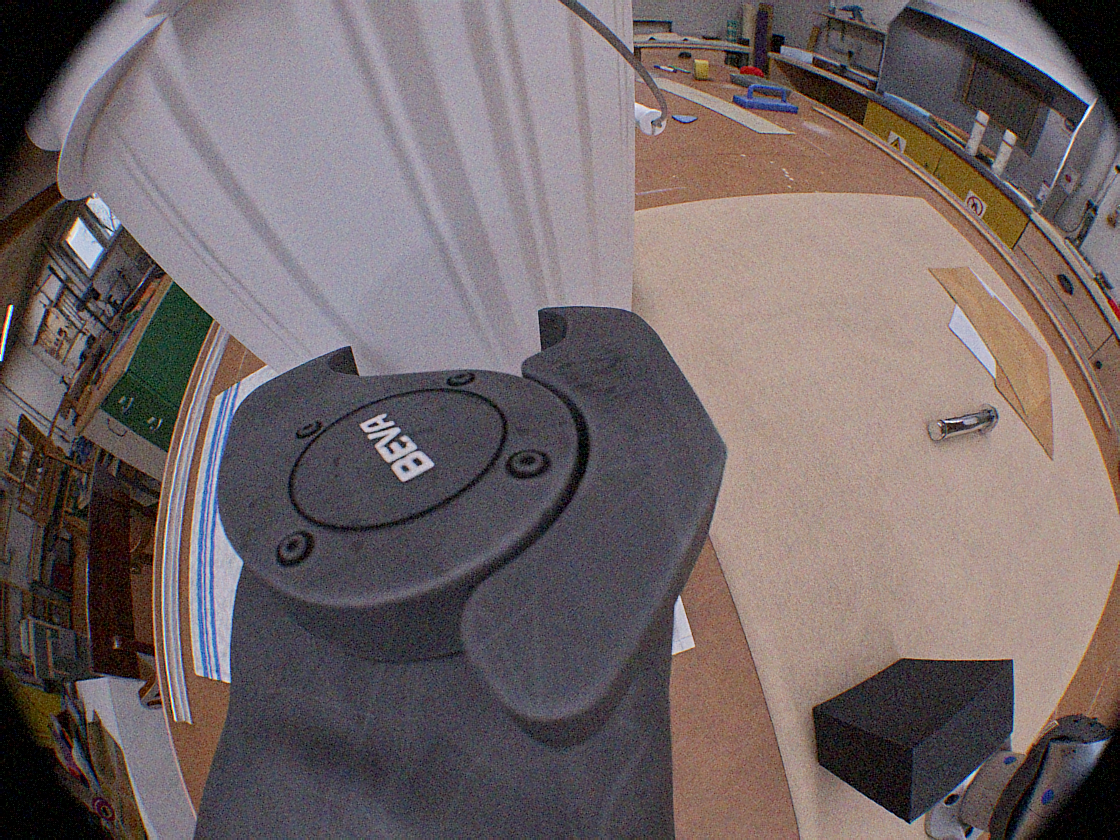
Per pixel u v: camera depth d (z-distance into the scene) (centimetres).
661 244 32.7
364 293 10.6
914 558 16.9
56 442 142.9
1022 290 25.7
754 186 37.4
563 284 15.3
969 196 74.2
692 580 19.7
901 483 19.4
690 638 17.8
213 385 35.5
